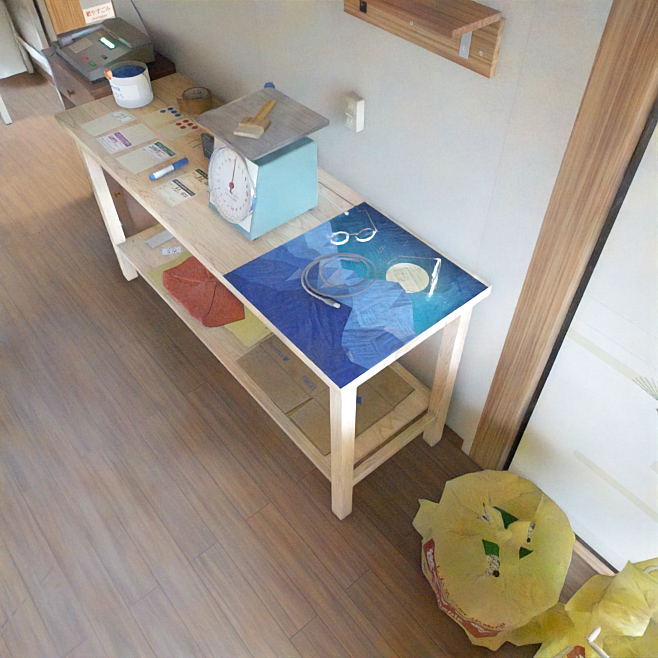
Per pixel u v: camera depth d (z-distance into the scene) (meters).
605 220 1.219
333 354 1.358
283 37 1.700
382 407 1.920
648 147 1.077
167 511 1.912
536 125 1.194
